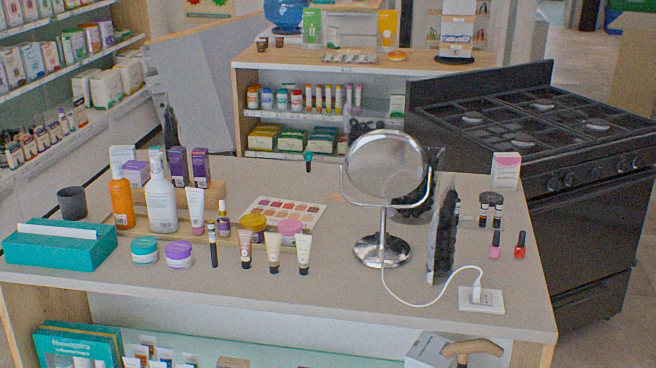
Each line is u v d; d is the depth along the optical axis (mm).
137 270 1426
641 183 2243
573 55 7044
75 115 3895
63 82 4133
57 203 3460
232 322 1783
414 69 2872
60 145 3437
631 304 2769
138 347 1603
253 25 4252
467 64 2946
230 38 4023
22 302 1546
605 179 2207
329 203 1732
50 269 1430
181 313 1805
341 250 1503
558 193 2105
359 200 1748
